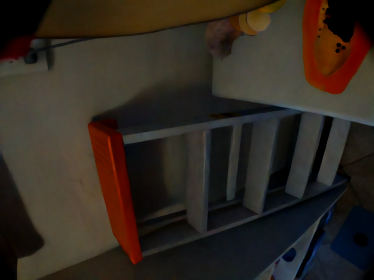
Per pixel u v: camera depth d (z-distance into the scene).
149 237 0.612
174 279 0.576
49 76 0.413
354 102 0.304
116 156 0.406
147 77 0.550
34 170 0.458
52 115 0.445
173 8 0.077
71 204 0.544
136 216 0.697
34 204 0.482
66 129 0.474
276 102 0.435
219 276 0.583
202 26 0.590
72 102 0.462
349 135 0.974
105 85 0.493
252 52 0.450
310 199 0.933
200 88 0.668
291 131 1.155
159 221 0.651
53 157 0.477
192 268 0.612
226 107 0.771
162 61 0.559
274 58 0.408
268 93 0.445
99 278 0.570
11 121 0.395
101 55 0.462
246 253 0.660
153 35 0.517
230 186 0.746
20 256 0.494
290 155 1.231
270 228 0.767
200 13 0.087
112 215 0.557
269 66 0.424
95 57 0.456
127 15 0.077
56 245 0.554
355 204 1.015
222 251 0.672
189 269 0.608
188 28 0.567
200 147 0.513
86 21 0.075
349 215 1.053
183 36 0.567
